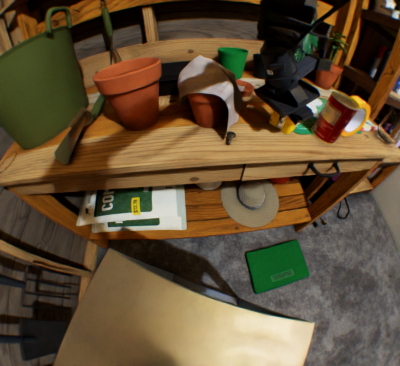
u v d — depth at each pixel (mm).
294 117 294
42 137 329
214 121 335
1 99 180
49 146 335
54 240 646
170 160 290
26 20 222
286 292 800
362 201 1169
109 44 547
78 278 760
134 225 809
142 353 169
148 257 945
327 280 810
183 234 826
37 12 266
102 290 230
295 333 186
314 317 678
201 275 887
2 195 364
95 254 903
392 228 925
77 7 312
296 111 261
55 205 563
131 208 682
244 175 400
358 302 669
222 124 360
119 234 811
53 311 474
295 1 105
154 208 699
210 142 320
